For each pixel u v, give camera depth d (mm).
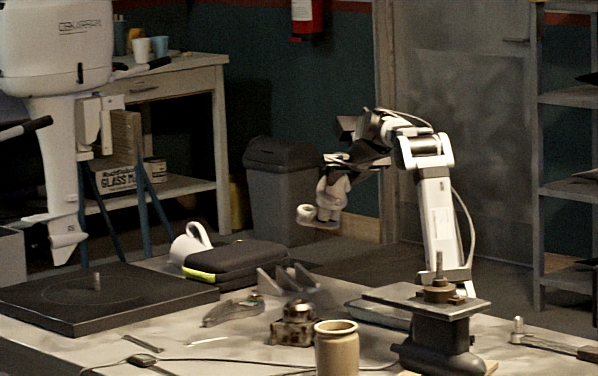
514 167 7027
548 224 6828
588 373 2921
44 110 6176
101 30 6176
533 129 6260
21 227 7252
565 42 6591
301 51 7846
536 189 6300
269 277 3559
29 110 6189
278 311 3424
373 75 7491
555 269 6822
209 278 3559
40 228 6277
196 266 3591
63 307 3419
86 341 3271
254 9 8063
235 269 3578
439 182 2921
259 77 8122
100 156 6437
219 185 7919
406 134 3002
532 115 6251
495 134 7080
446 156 2961
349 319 3340
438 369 2692
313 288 3593
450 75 7226
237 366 3065
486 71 7057
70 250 6389
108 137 6342
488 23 7002
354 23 7529
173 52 8011
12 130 5163
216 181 7932
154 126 8446
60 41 6077
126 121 6258
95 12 6142
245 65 8191
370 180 7627
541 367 2970
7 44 6024
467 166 7241
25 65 6050
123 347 3219
